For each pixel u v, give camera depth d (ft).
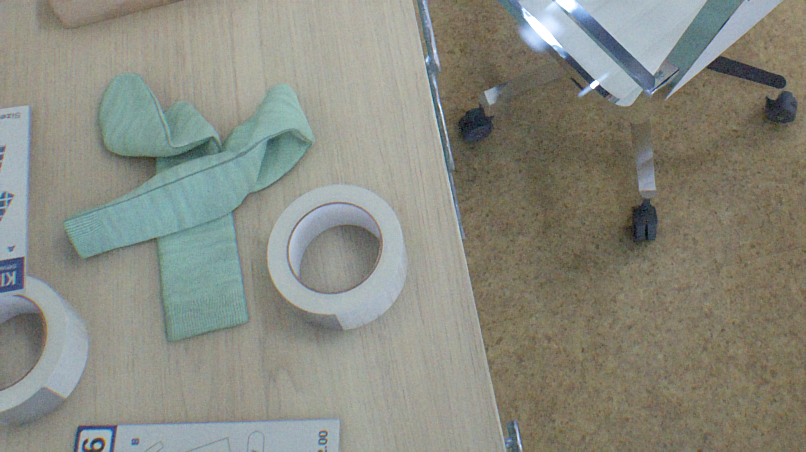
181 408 2.676
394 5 3.408
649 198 6.052
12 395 2.526
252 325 2.807
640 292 6.159
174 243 2.900
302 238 2.878
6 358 2.726
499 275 6.193
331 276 2.893
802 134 6.781
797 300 6.155
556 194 6.496
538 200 6.470
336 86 3.232
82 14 3.277
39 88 3.193
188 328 2.764
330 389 2.719
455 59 7.021
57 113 3.147
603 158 6.644
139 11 3.365
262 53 3.291
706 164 6.641
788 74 7.033
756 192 6.542
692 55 4.196
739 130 6.784
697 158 6.663
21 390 2.534
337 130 3.148
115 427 2.619
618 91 5.216
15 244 2.744
